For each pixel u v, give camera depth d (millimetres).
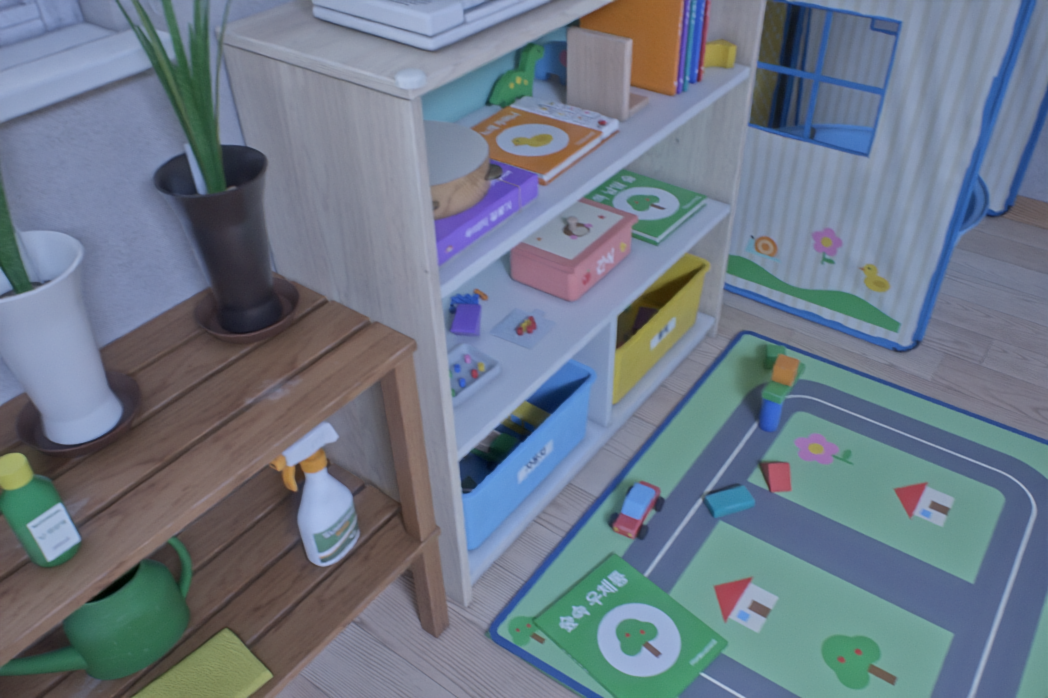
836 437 1687
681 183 1776
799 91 2456
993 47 1475
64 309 805
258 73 1000
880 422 1717
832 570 1447
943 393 1786
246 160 981
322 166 1018
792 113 2506
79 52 878
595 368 1573
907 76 1582
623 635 1348
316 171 1031
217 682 1046
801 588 1420
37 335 800
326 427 1092
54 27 931
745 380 1823
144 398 953
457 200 1079
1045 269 2127
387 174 953
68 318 815
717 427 1716
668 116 1397
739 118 1621
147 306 1080
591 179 1239
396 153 925
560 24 1021
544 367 1351
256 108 1038
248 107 1047
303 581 1170
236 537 1237
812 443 1676
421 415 1178
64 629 1019
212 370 988
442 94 1352
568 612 1382
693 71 1484
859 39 2286
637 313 1850
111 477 862
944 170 1630
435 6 908
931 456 1643
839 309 1920
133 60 888
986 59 1492
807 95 2453
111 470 870
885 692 1277
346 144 969
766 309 2024
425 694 1296
